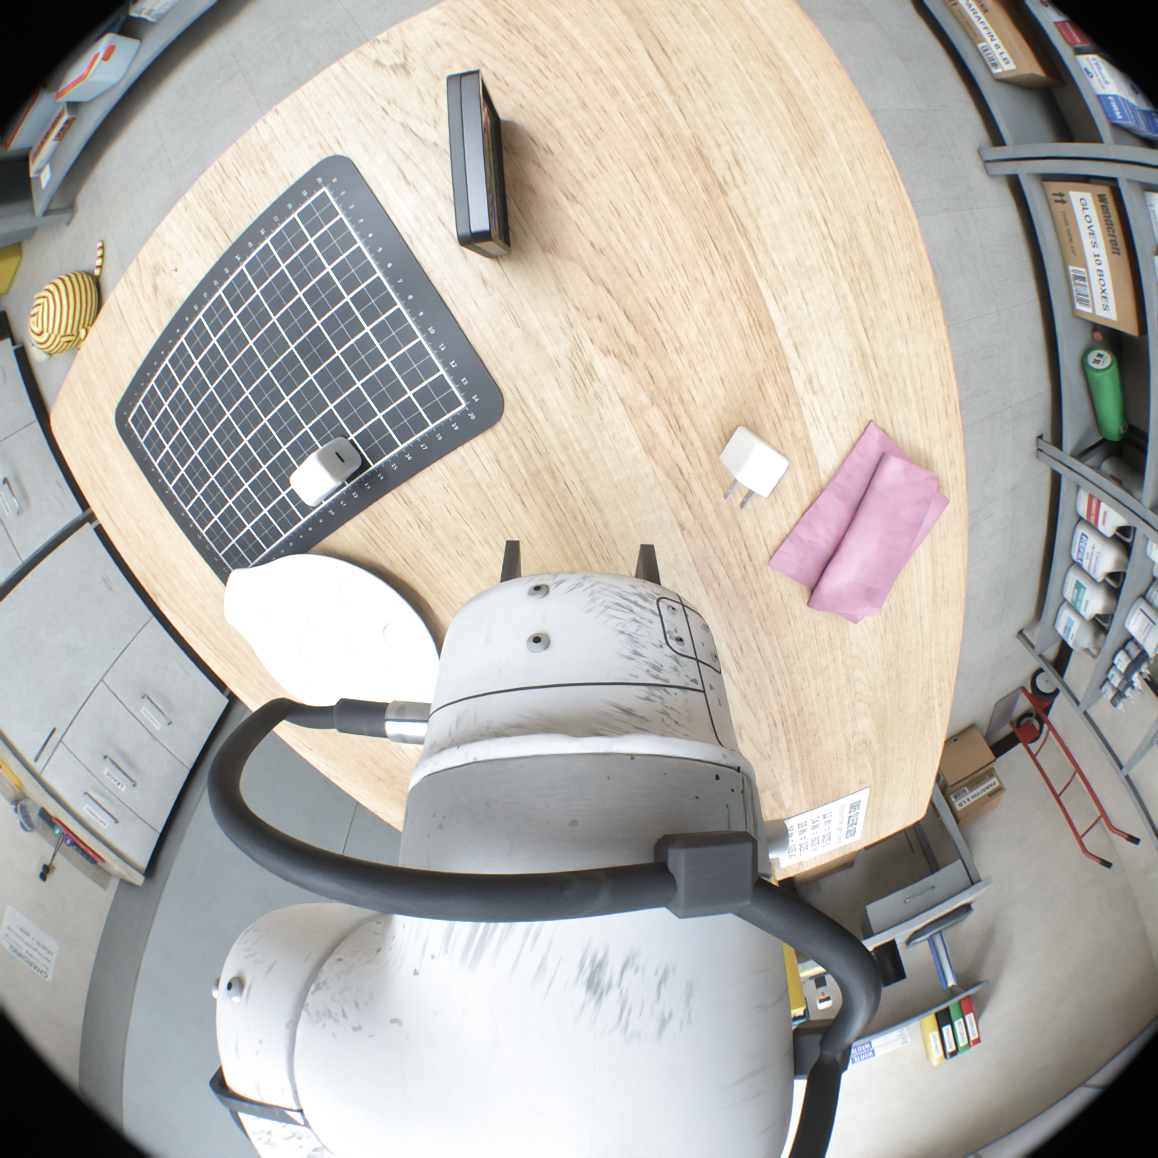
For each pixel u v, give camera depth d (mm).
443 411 276
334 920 68
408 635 366
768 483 260
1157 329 332
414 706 109
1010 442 1034
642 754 72
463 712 94
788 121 176
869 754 500
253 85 461
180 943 634
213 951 716
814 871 1706
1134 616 738
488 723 89
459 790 70
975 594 1343
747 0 117
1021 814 1553
